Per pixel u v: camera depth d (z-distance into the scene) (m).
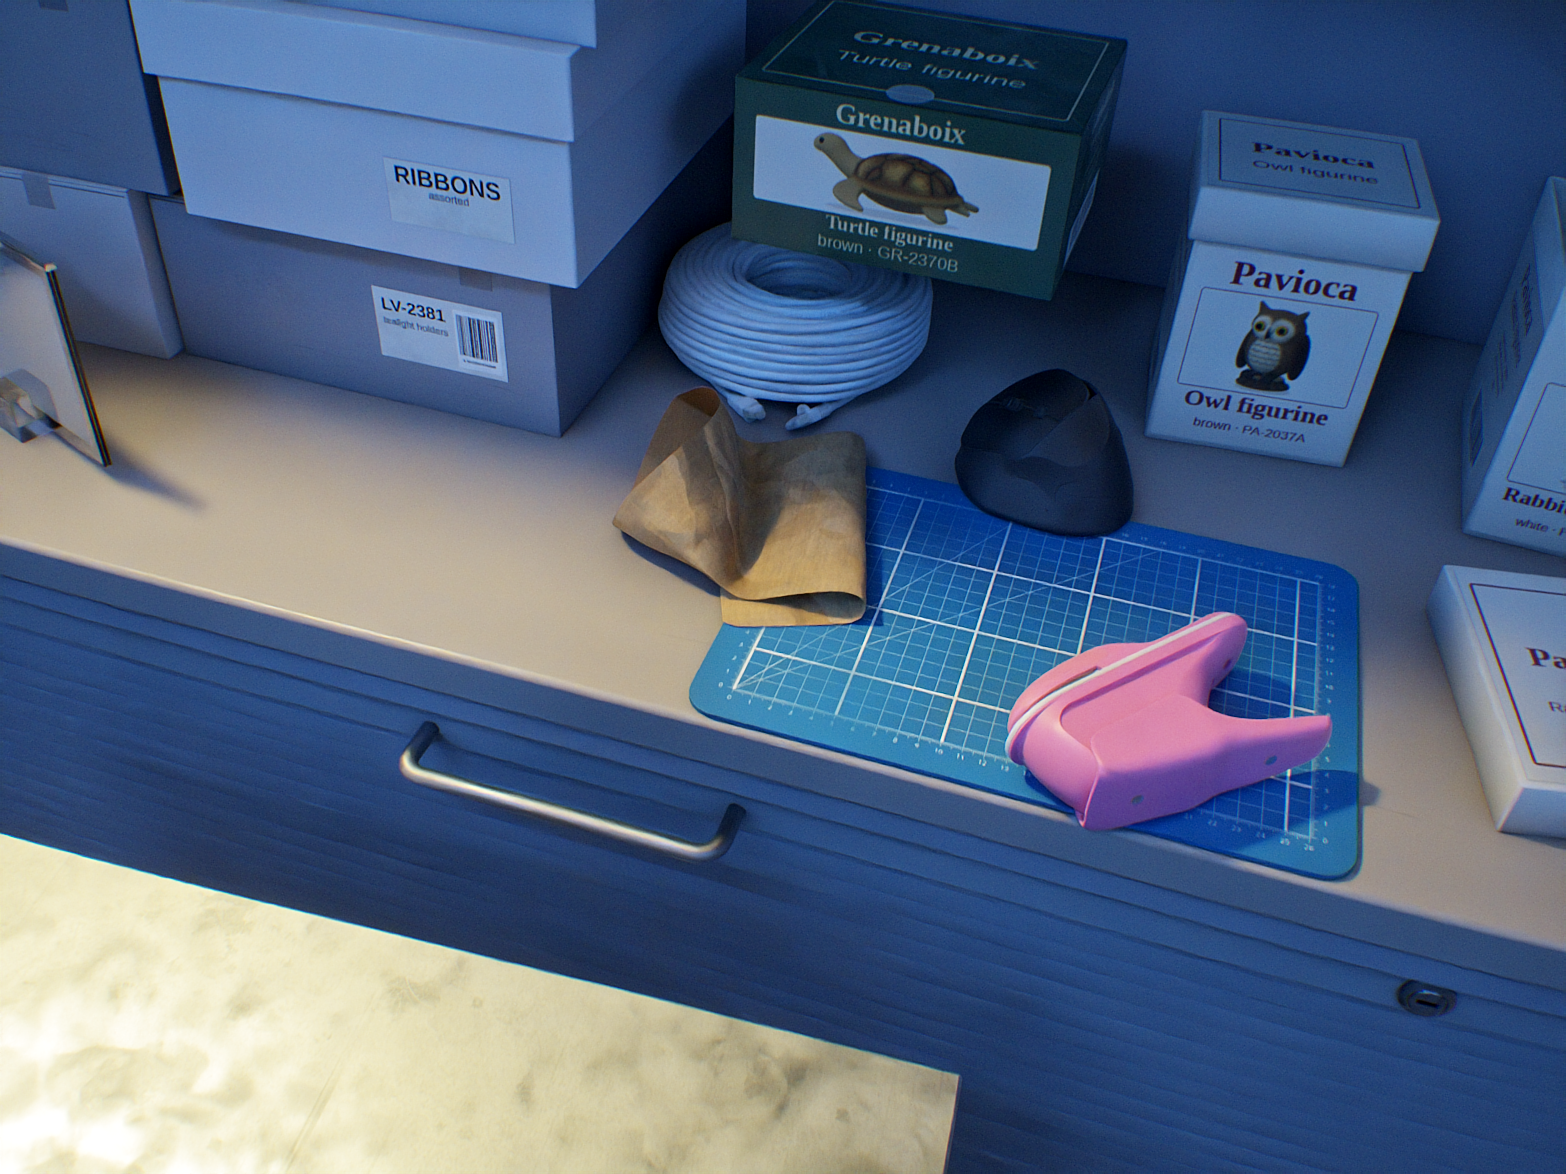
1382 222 0.733
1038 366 0.908
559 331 0.788
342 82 0.703
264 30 0.699
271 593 0.711
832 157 0.747
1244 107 0.906
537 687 0.674
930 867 0.690
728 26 0.884
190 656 0.775
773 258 0.914
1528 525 0.768
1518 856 0.608
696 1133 0.573
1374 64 0.866
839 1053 0.603
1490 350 0.839
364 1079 0.586
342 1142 0.564
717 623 0.705
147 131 0.776
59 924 0.638
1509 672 0.654
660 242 0.911
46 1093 0.573
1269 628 0.713
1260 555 0.759
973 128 0.712
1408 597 0.741
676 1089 0.587
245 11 0.695
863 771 0.638
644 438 0.829
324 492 0.777
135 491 0.771
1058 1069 0.765
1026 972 0.724
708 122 0.888
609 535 0.757
